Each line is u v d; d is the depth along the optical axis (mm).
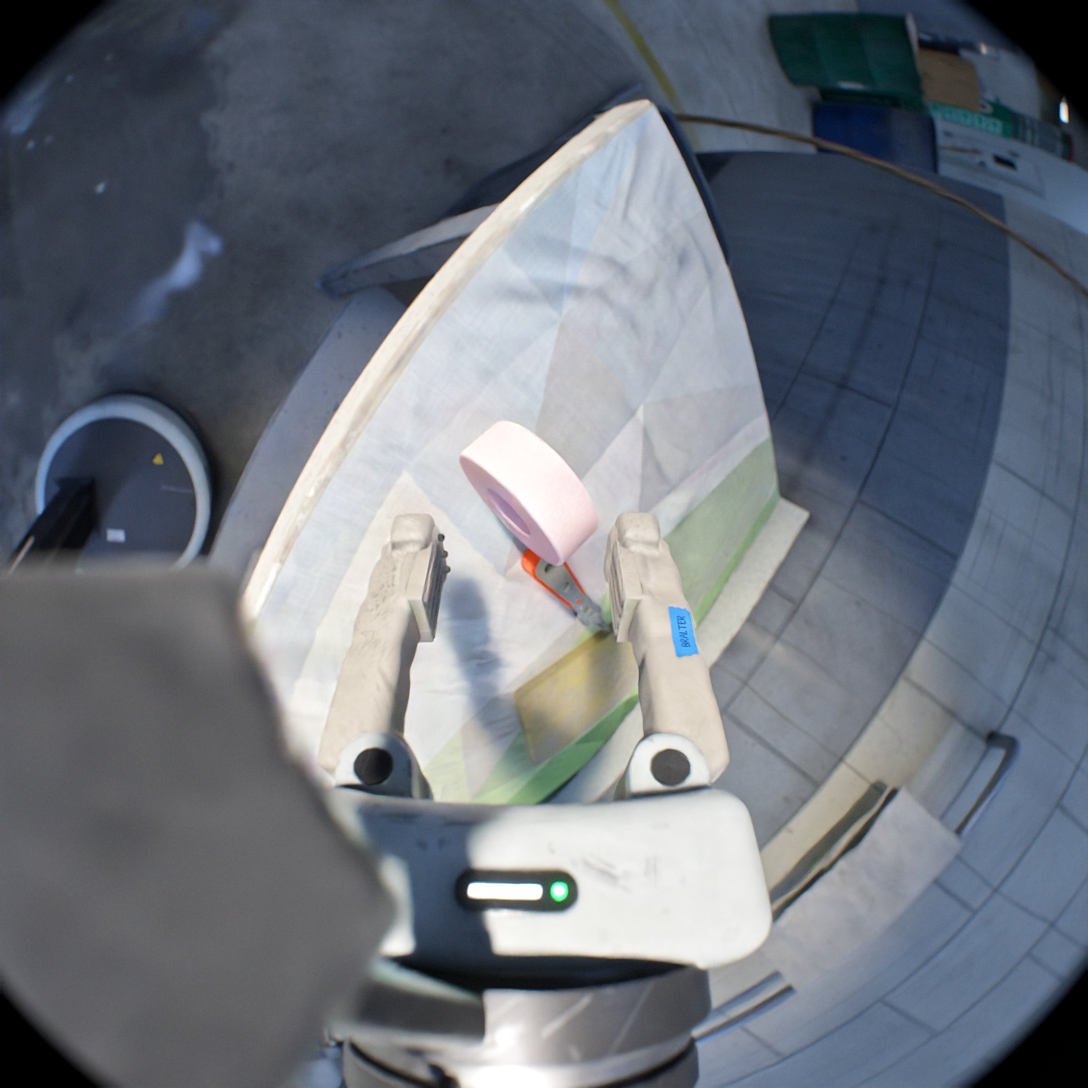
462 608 251
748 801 480
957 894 210
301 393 692
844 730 436
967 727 315
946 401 439
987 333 381
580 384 220
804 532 562
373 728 85
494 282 158
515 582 271
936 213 448
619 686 464
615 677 438
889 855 267
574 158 141
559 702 380
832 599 507
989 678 313
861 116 994
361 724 85
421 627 127
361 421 157
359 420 156
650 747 80
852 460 537
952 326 435
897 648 424
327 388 722
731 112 1021
